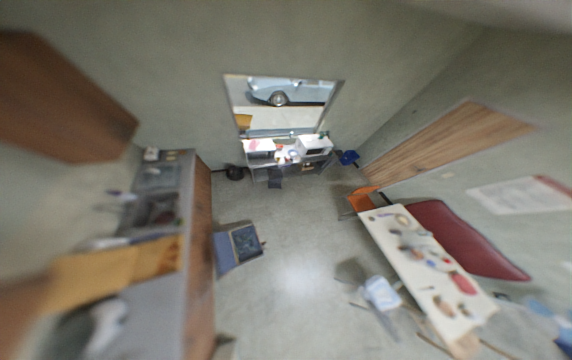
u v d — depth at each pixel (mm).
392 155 2445
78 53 865
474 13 923
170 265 1059
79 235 935
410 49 1312
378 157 2702
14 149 763
